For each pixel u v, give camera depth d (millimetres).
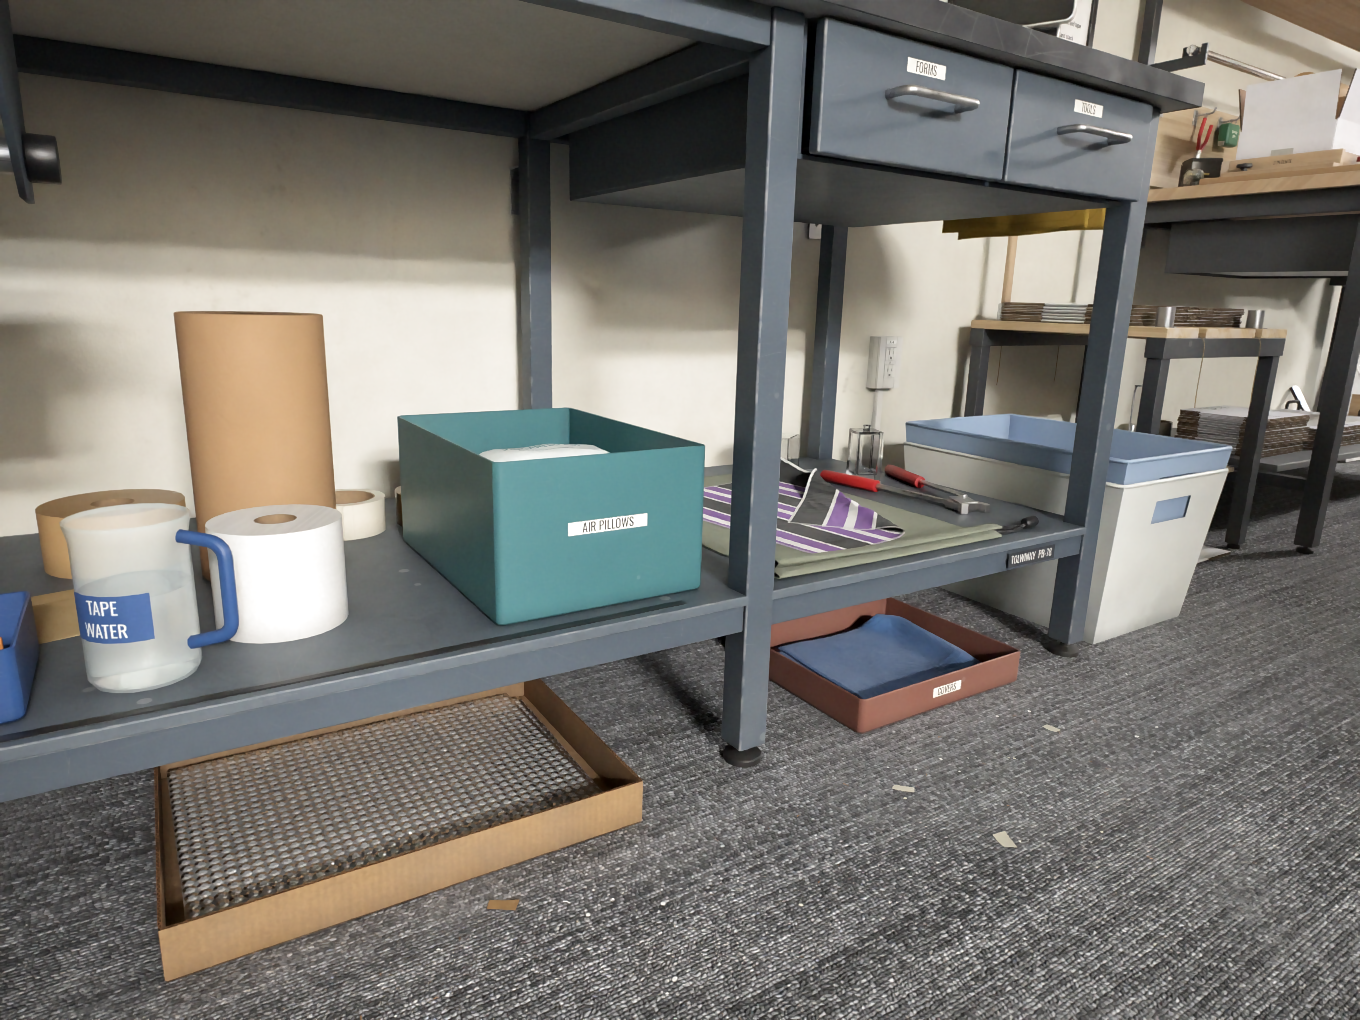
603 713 1144
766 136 854
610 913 773
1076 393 2417
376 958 713
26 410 1132
